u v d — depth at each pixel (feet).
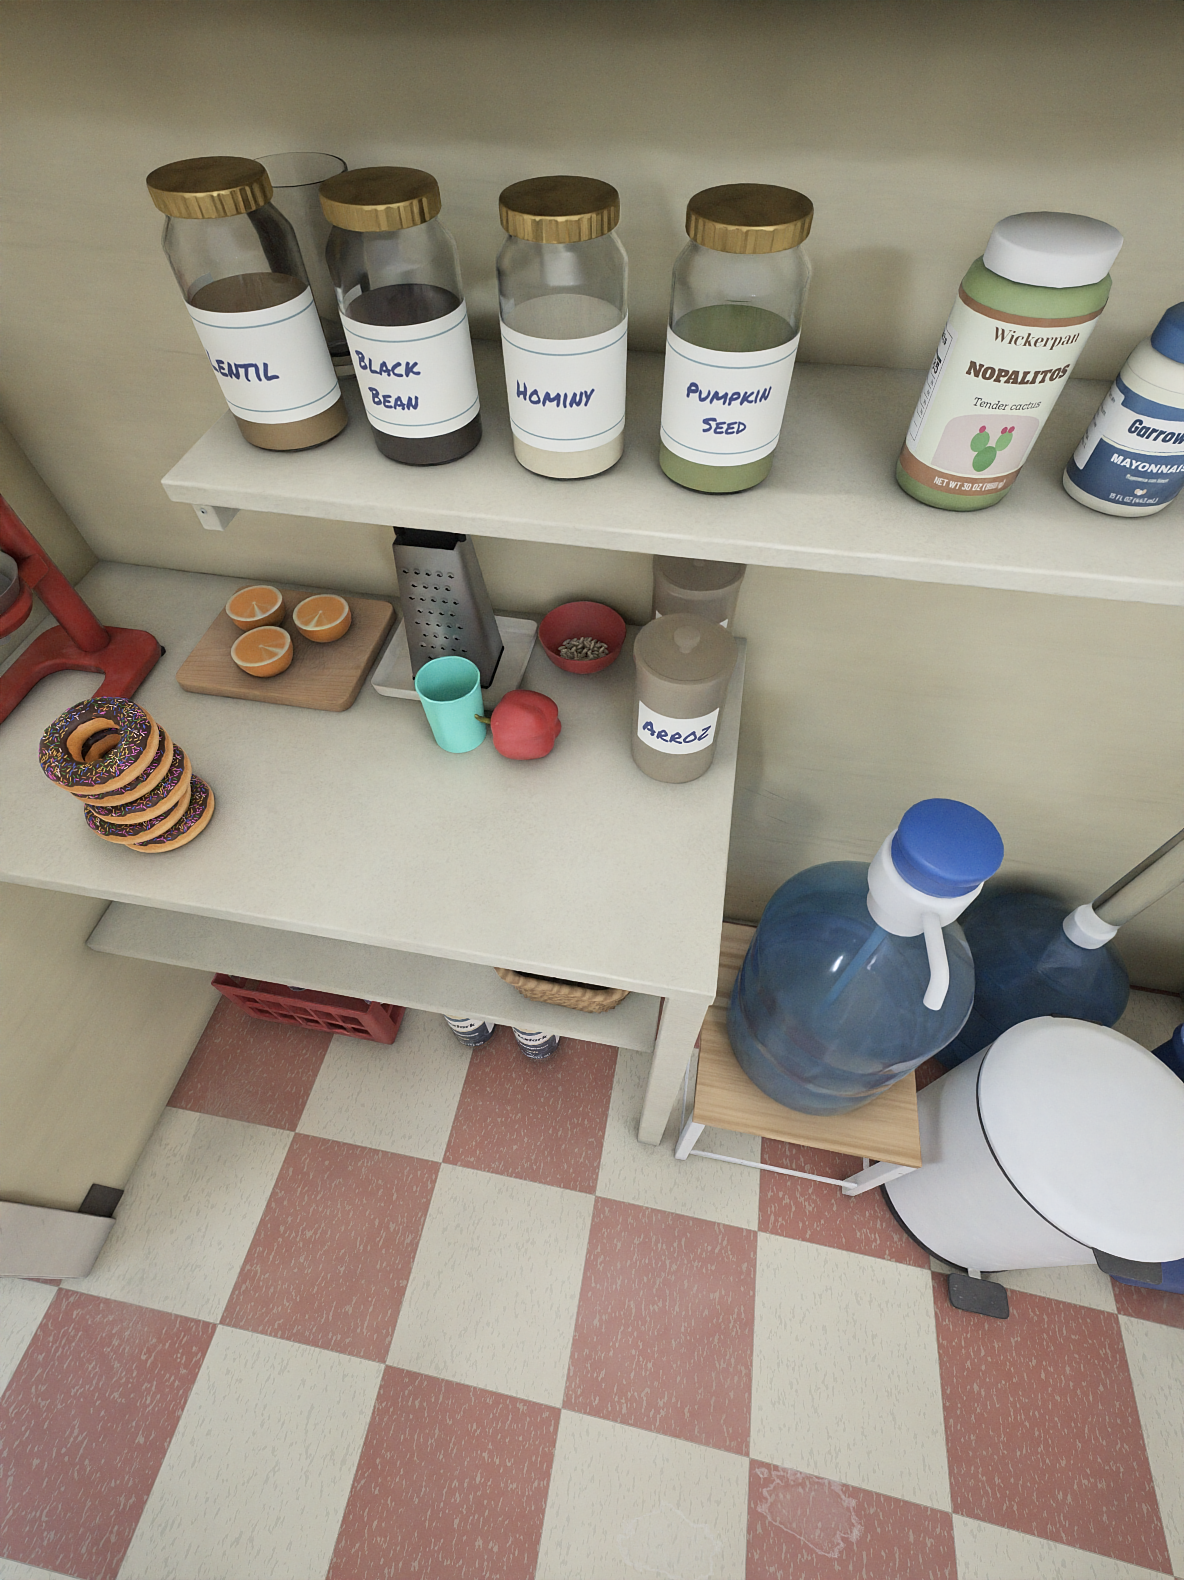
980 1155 3.323
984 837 2.250
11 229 2.478
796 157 1.945
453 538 2.773
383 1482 3.758
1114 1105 3.181
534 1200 4.472
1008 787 3.779
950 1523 3.655
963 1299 4.051
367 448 2.056
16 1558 3.639
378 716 3.031
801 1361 4.013
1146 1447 3.814
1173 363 1.575
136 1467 3.812
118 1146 4.445
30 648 3.181
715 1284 4.216
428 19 1.871
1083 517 1.819
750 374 1.642
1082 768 3.570
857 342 2.262
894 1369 3.992
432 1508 3.701
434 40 1.899
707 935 2.434
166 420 2.950
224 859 2.633
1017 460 1.738
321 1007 4.557
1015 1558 3.587
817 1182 4.512
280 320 1.793
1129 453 1.701
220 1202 4.494
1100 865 4.169
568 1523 3.663
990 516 1.828
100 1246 4.350
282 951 3.883
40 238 2.482
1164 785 3.562
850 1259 4.280
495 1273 4.259
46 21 2.028
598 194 1.562
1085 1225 2.981
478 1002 3.705
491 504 1.890
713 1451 3.807
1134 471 1.718
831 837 4.443
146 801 2.421
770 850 4.690
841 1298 4.173
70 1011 3.918
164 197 1.607
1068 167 1.871
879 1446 3.815
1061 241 1.449
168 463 3.118
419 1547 3.624
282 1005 4.704
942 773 3.786
